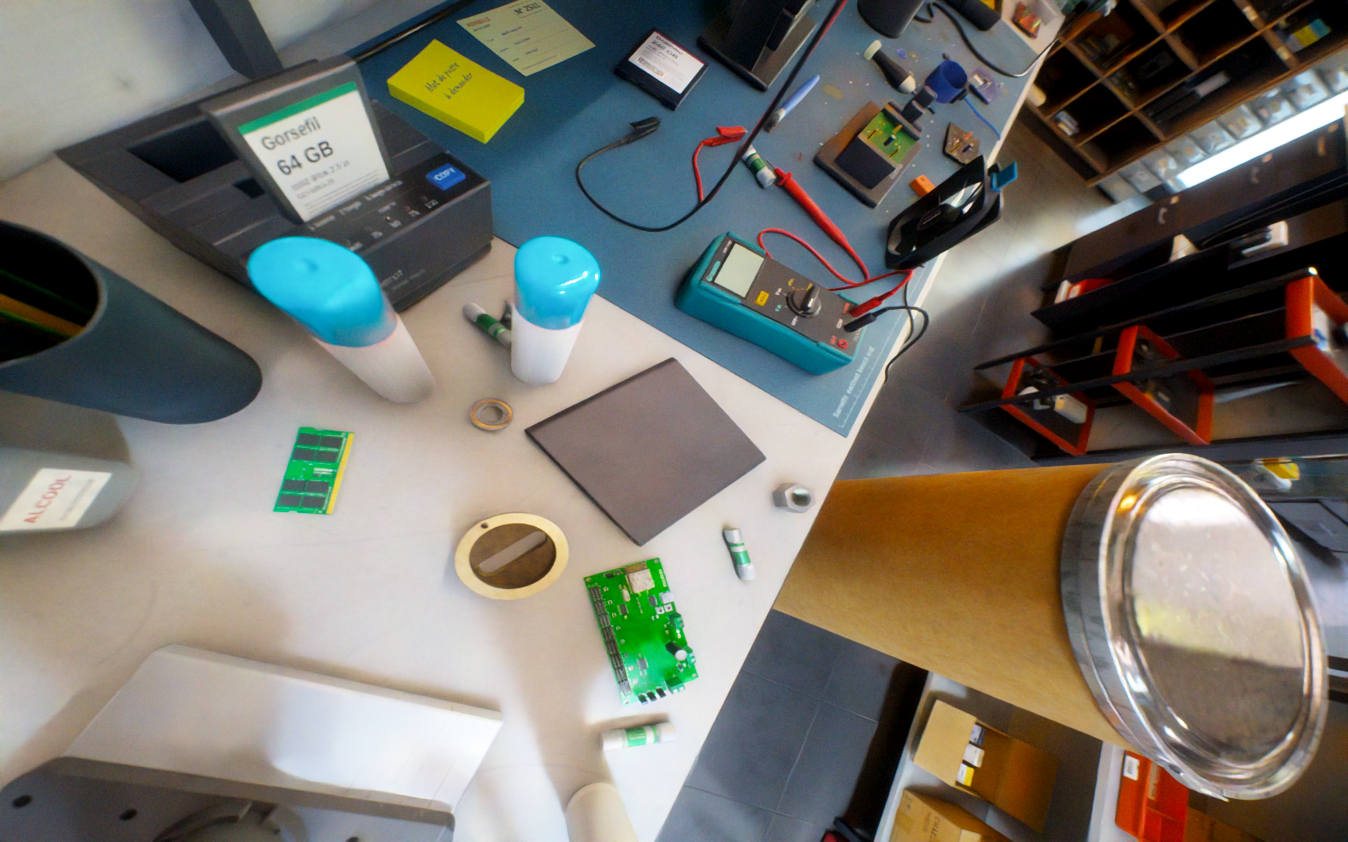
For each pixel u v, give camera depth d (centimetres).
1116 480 49.3
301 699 19.8
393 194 20.3
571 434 26.3
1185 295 176.1
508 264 29.0
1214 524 53.5
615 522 27.3
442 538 24.3
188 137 18.4
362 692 20.8
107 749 17.5
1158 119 227.8
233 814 17.0
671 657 27.0
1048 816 116.0
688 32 39.3
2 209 20.7
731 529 29.8
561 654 25.2
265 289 12.4
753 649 126.4
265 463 22.2
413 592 23.3
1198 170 271.2
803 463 34.1
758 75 39.8
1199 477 54.6
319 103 15.5
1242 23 200.7
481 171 29.5
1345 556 248.9
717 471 29.3
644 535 26.6
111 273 14.5
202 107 13.4
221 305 23.0
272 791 18.6
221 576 20.8
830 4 48.0
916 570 62.8
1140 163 256.8
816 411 35.3
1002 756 117.5
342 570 22.4
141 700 18.1
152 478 20.6
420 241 21.6
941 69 51.9
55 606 18.7
